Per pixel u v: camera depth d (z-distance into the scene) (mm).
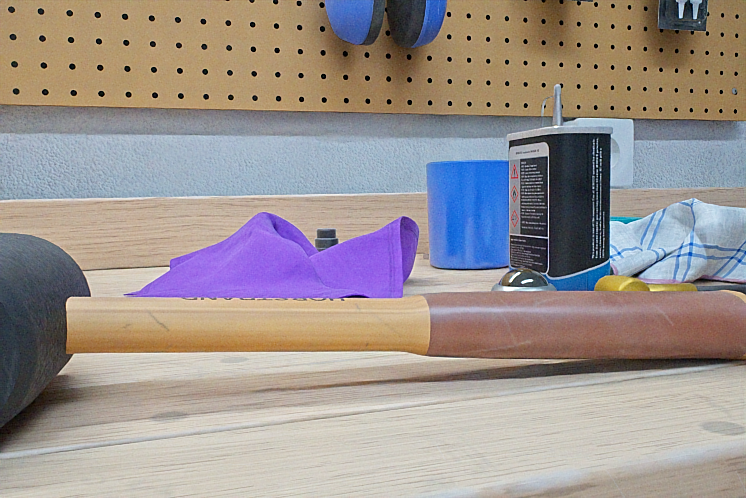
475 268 644
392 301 260
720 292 291
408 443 200
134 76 733
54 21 705
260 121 804
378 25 737
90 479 178
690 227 574
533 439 201
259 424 221
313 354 314
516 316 259
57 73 709
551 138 456
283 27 782
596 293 277
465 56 857
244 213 758
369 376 274
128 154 759
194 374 284
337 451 194
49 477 180
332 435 207
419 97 841
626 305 270
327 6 753
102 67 723
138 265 726
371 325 251
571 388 252
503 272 625
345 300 258
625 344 268
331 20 751
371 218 807
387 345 254
